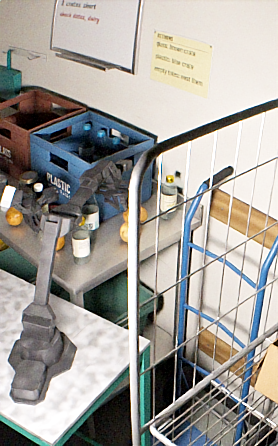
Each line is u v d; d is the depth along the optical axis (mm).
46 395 1825
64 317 2049
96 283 2208
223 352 2765
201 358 2931
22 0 2382
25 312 1812
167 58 2097
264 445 2724
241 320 2613
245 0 1760
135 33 2096
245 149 2122
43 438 1724
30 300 2084
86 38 2271
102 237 2281
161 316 2965
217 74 2010
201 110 2145
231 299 2585
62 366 1896
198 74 2056
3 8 2502
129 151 2231
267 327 2534
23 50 2578
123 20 2097
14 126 2306
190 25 1950
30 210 1925
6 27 2573
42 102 2593
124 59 2214
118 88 2342
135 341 1437
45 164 2292
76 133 2447
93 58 2307
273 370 1721
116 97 2377
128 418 2866
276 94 1914
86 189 1881
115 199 2142
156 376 3055
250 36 1838
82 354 1951
